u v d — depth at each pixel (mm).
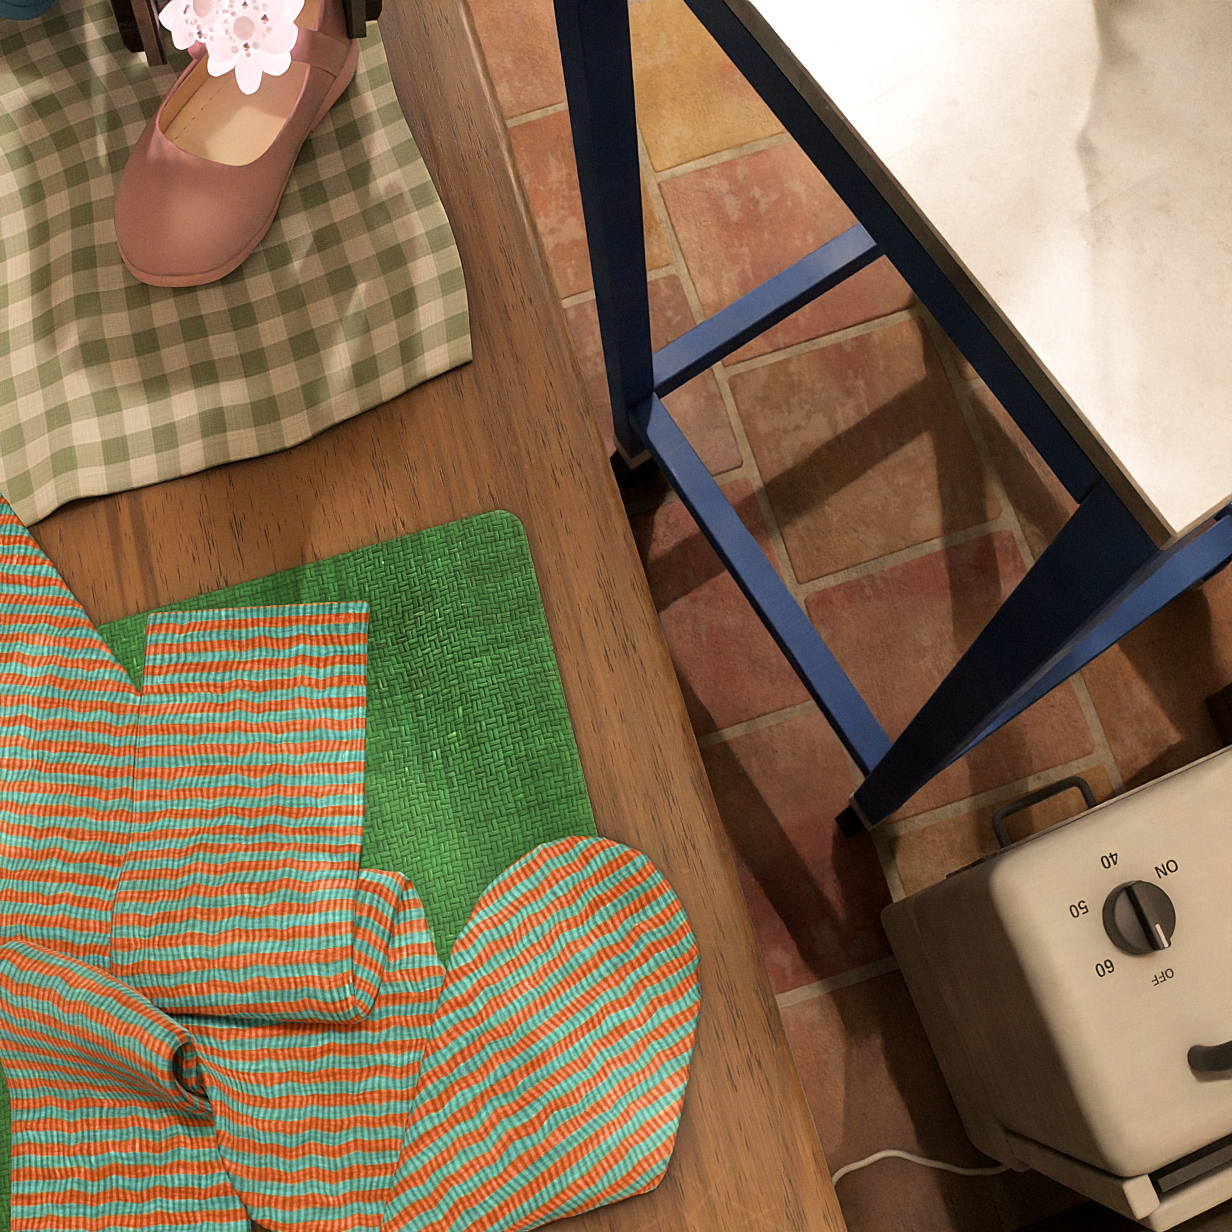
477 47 469
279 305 438
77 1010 338
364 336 433
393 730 392
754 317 1182
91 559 415
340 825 379
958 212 462
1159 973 727
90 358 433
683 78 1512
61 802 387
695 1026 361
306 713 391
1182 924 735
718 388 1389
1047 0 488
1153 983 726
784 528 1338
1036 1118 842
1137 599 1085
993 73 479
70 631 403
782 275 1194
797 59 485
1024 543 1321
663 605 1320
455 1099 349
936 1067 1176
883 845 1239
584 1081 353
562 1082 352
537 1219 338
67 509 421
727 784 1263
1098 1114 713
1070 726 1262
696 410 1383
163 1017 334
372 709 394
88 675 398
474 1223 336
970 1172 1140
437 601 403
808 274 1193
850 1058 1182
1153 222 457
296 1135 354
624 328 1028
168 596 410
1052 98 474
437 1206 337
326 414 422
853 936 1215
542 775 385
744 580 1108
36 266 448
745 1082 358
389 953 369
